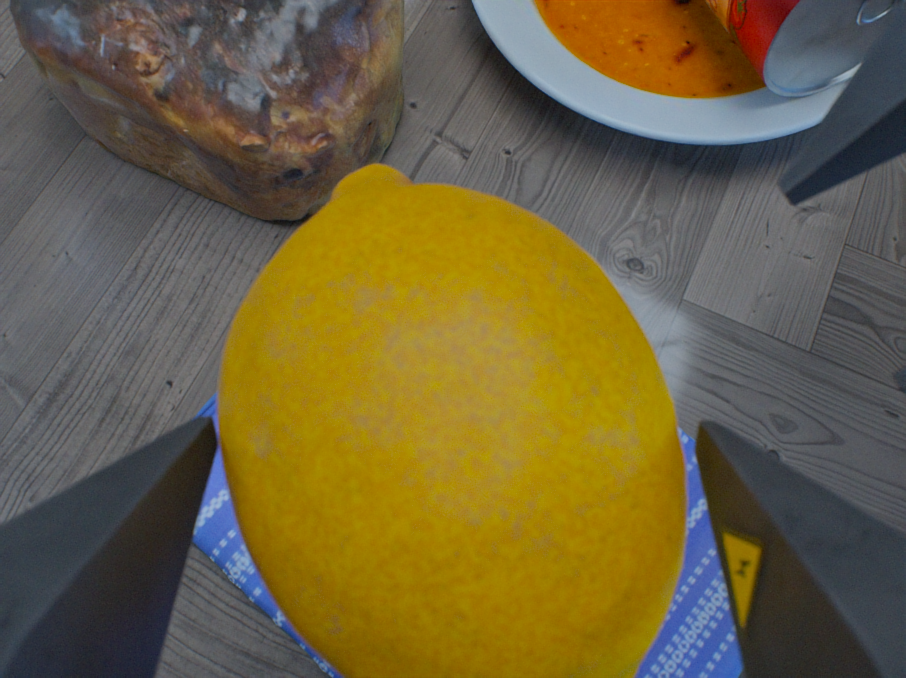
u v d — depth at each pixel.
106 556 0.086
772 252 0.361
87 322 0.350
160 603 0.101
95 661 0.083
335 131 0.315
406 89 0.396
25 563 0.081
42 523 0.089
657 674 0.284
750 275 0.357
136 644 0.093
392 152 0.382
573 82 0.360
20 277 0.358
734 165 0.379
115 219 0.369
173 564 0.105
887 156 0.119
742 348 0.344
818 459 0.325
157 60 0.296
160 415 0.334
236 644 0.300
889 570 0.080
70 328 0.349
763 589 0.093
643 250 0.362
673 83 0.371
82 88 0.319
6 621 0.072
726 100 0.362
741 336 0.346
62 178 0.378
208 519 0.303
